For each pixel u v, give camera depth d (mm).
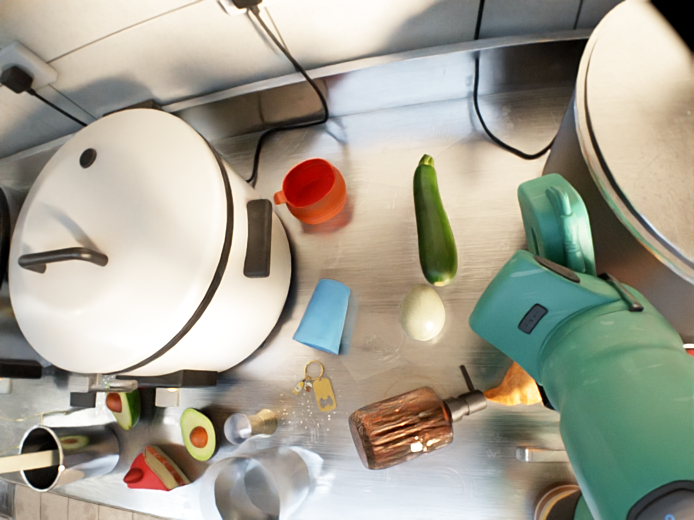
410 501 536
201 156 437
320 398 596
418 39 527
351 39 533
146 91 640
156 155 436
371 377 579
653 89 282
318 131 671
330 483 574
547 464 491
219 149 731
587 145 302
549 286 244
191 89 639
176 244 415
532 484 493
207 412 654
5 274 575
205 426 608
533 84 557
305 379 607
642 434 154
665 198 270
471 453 522
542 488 488
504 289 258
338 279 619
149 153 437
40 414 701
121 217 426
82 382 442
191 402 666
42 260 406
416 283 580
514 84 562
